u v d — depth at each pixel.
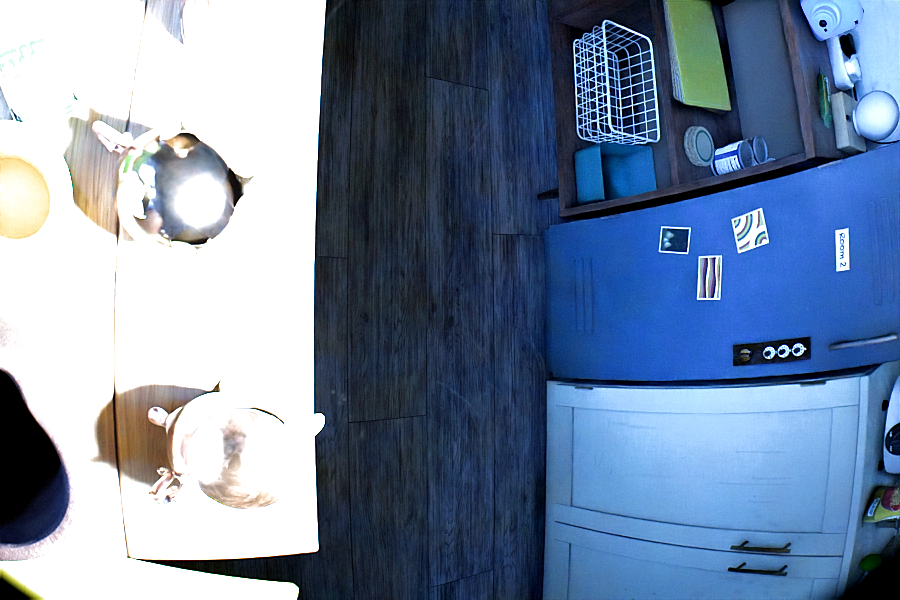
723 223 1.127
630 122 1.748
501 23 1.769
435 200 1.439
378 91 1.457
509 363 1.379
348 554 0.955
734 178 1.138
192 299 0.404
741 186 1.237
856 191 0.916
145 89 0.443
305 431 0.344
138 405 0.346
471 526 1.130
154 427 0.345
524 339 1.430
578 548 1.075
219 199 0.381
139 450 0.330
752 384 0.961
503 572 1.106
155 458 0.333
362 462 1.078
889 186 0.865
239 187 0.406
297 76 0.525
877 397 0.763
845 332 0.837
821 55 1.168
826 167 0.981
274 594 0.306
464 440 1.226
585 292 1.353
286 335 0.434
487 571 1.088
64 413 0.216
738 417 0.941
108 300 0.367
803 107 1.048
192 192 0.369
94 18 0.436
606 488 1.101
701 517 0.892
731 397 0.968
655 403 1.098
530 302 1.484
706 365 1.042
